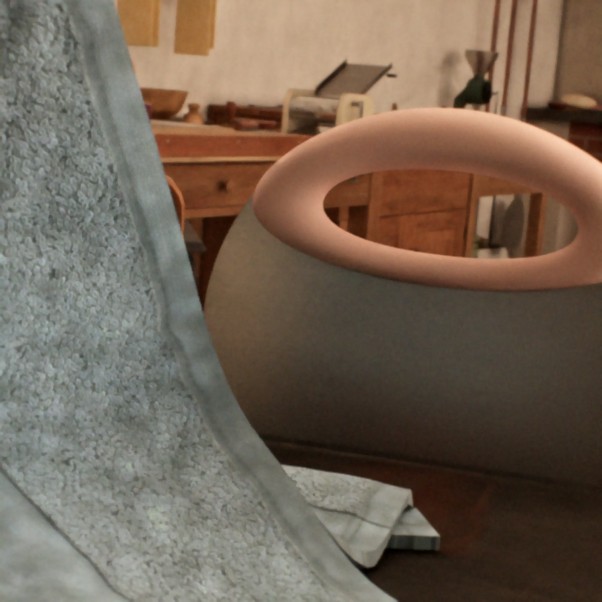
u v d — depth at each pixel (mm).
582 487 442
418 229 4818
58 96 278
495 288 437
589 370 436
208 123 4169
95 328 306
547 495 434
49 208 285
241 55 4628
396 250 446
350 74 3906
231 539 316
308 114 3837
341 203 3836
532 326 439
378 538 359
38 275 291
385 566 358
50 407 312
